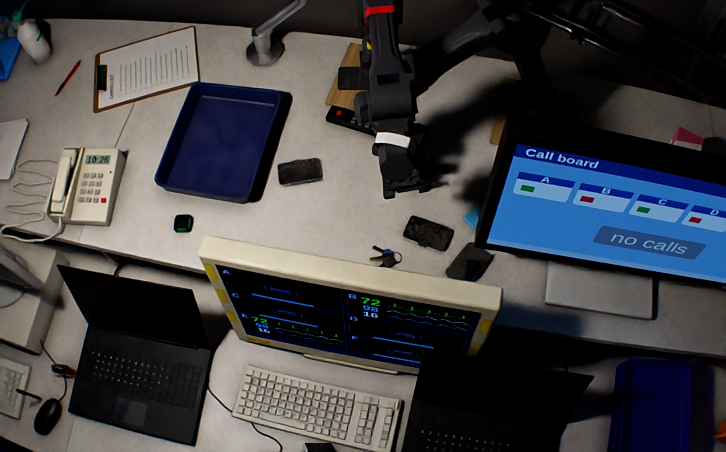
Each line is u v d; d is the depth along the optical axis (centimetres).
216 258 113.5
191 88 150.6
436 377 132.5
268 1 311.5
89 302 144.1
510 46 111.5
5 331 145.2
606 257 116.1
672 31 297.9
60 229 140.3
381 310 116.6
